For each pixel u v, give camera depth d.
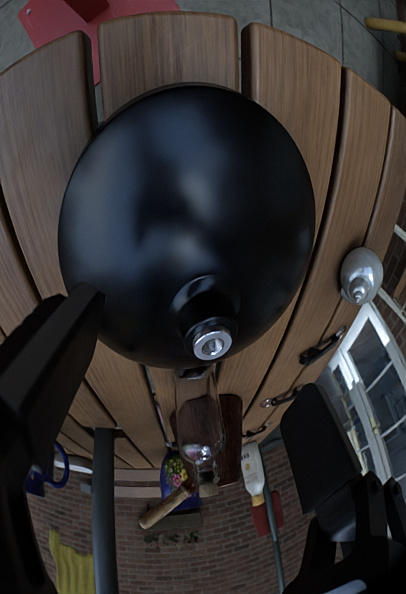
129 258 0.084
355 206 0.111
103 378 0.188
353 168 0.094
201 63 0.068
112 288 0.093
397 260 0.831
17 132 0.070
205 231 0.079
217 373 0.212
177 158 0.070
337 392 1.322
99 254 0.086
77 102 0.070
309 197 0.089
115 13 0.416
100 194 0.076
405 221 0.714
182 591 0.962
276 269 0.095
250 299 0.099
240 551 1.291
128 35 0.058
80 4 0.294
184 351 0.117
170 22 0.056
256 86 0.074
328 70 0.063
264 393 0.259
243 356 0.190
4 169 0.077
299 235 0.093
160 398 0.221
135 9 0.419
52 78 0.061
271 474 1.947
